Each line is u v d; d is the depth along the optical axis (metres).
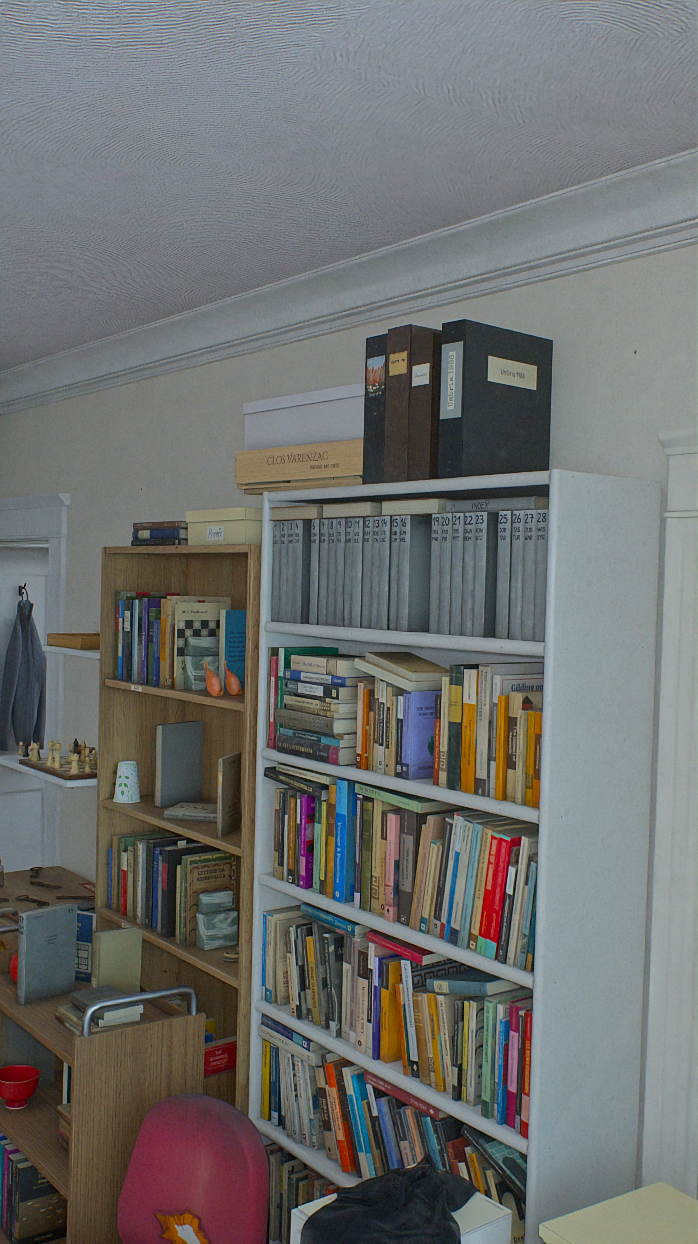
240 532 2.909
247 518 2.889
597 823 2.165
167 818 3.215
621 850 2.210
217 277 3.038
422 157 2.140
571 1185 2.166
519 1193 2.162
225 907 3.170
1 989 3.166
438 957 2.394
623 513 2.173
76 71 1.807
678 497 2.211
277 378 3.288
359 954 2.517
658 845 2.246
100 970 3.076
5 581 6.118
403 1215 1.865
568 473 2.080
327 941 2.609
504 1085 2.190
